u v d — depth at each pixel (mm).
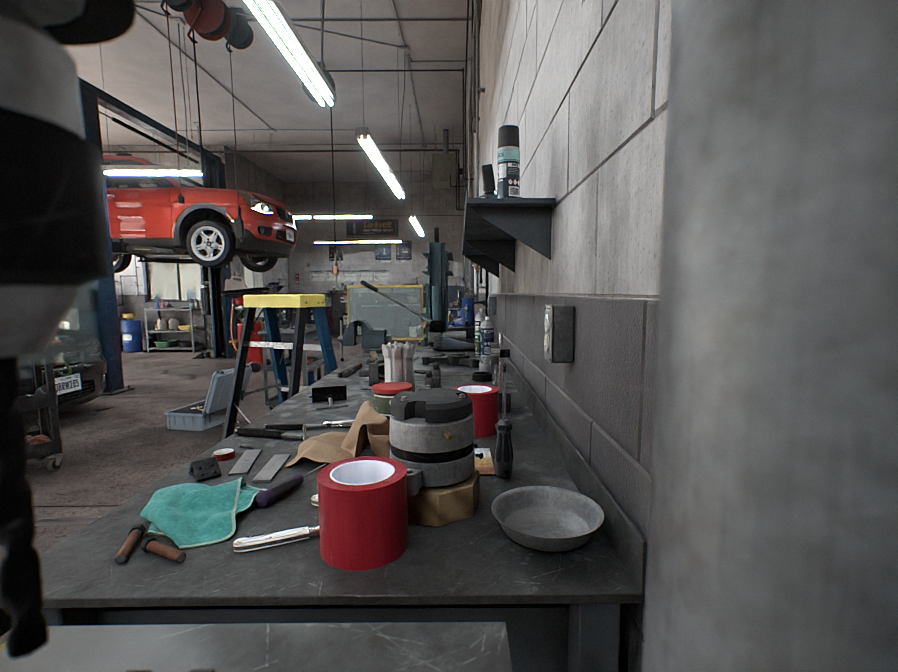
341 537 545
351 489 539
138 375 6985
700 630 103
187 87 6979
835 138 78
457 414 655
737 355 92
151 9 5083
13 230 94
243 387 4469
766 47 84
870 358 78
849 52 76
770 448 88
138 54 6029
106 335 5675
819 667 86
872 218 76
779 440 87
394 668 245
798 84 81
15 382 111
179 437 3958
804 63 80
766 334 87
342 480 615
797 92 81
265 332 4409
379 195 13091
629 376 582
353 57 6108
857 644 83
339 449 916
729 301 93
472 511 678
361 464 630
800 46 80
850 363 79
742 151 89
